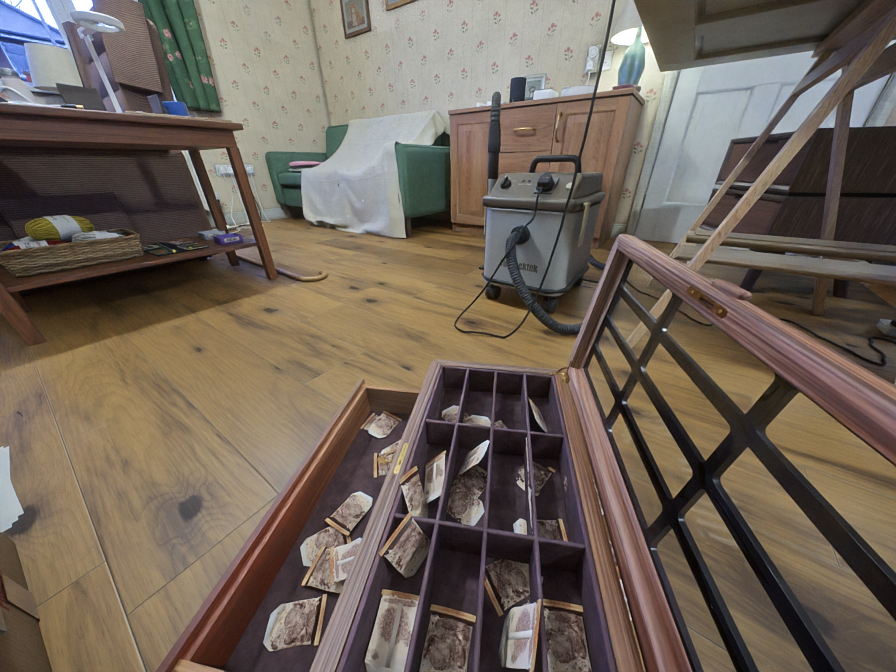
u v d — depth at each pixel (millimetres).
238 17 2482
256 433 608
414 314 1089
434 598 300
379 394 606
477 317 1064
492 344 903
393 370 792
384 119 2564
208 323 1040
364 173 2155
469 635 275
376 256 1792
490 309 1122
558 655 261
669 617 230
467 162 2139
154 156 1359
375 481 489
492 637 275
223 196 2723
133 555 419
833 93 515
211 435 605
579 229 982
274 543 371
